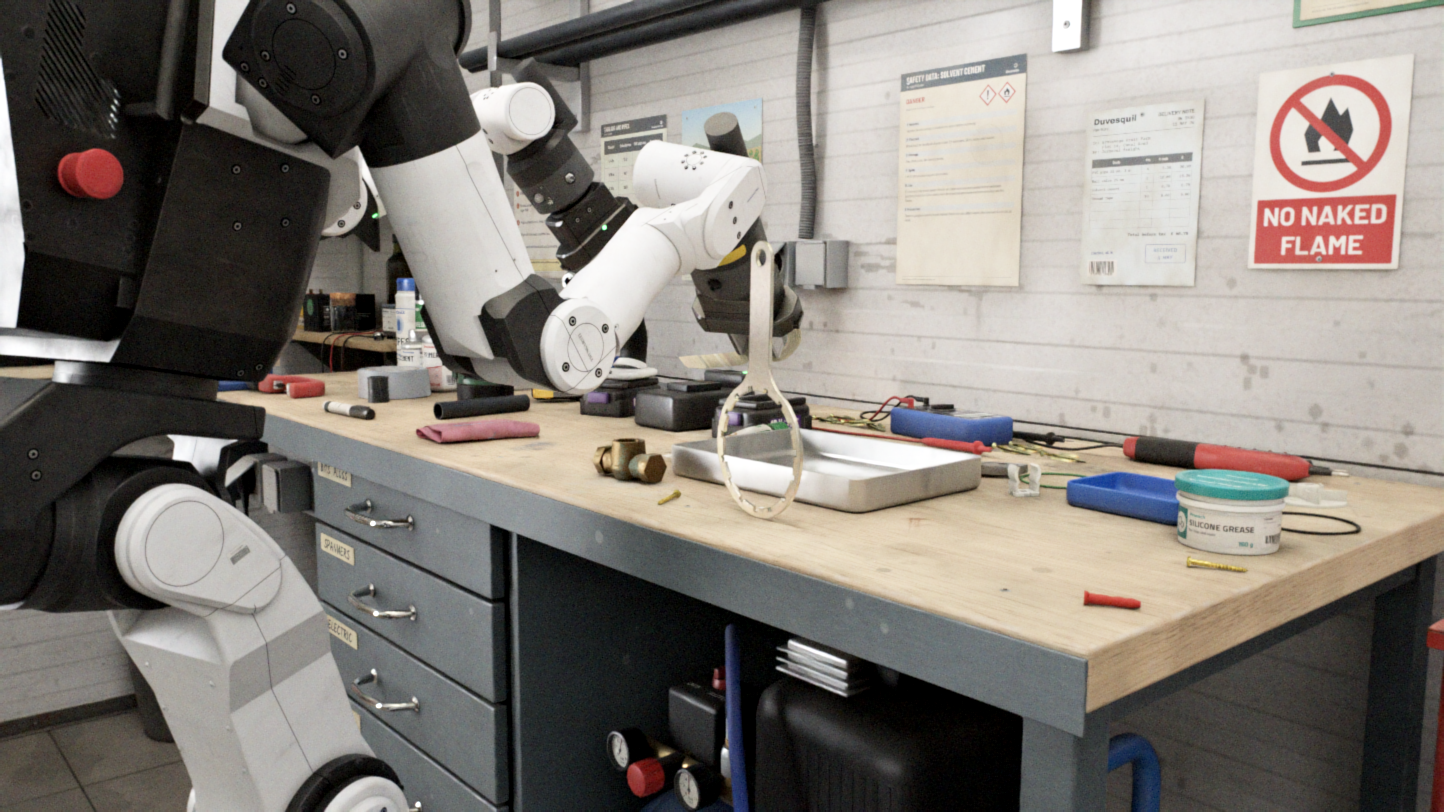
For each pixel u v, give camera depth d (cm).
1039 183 143.2
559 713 128.3
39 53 71.6
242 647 90.1
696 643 140.9
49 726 270.4
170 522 82.9
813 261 168.0
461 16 82.4
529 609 124.4
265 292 86.4
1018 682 66.4
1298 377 120.5
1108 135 135.1
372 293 306.1
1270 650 125.1
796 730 101.2
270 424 166.1
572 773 130.3
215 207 81.1
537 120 130.7
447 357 91.9
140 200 78.1
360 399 180.2
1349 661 118.7
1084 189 138.1
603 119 216.1
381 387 175.0
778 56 177.9
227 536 87.2
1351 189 114.8
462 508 120.2
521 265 86.8
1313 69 116.8
